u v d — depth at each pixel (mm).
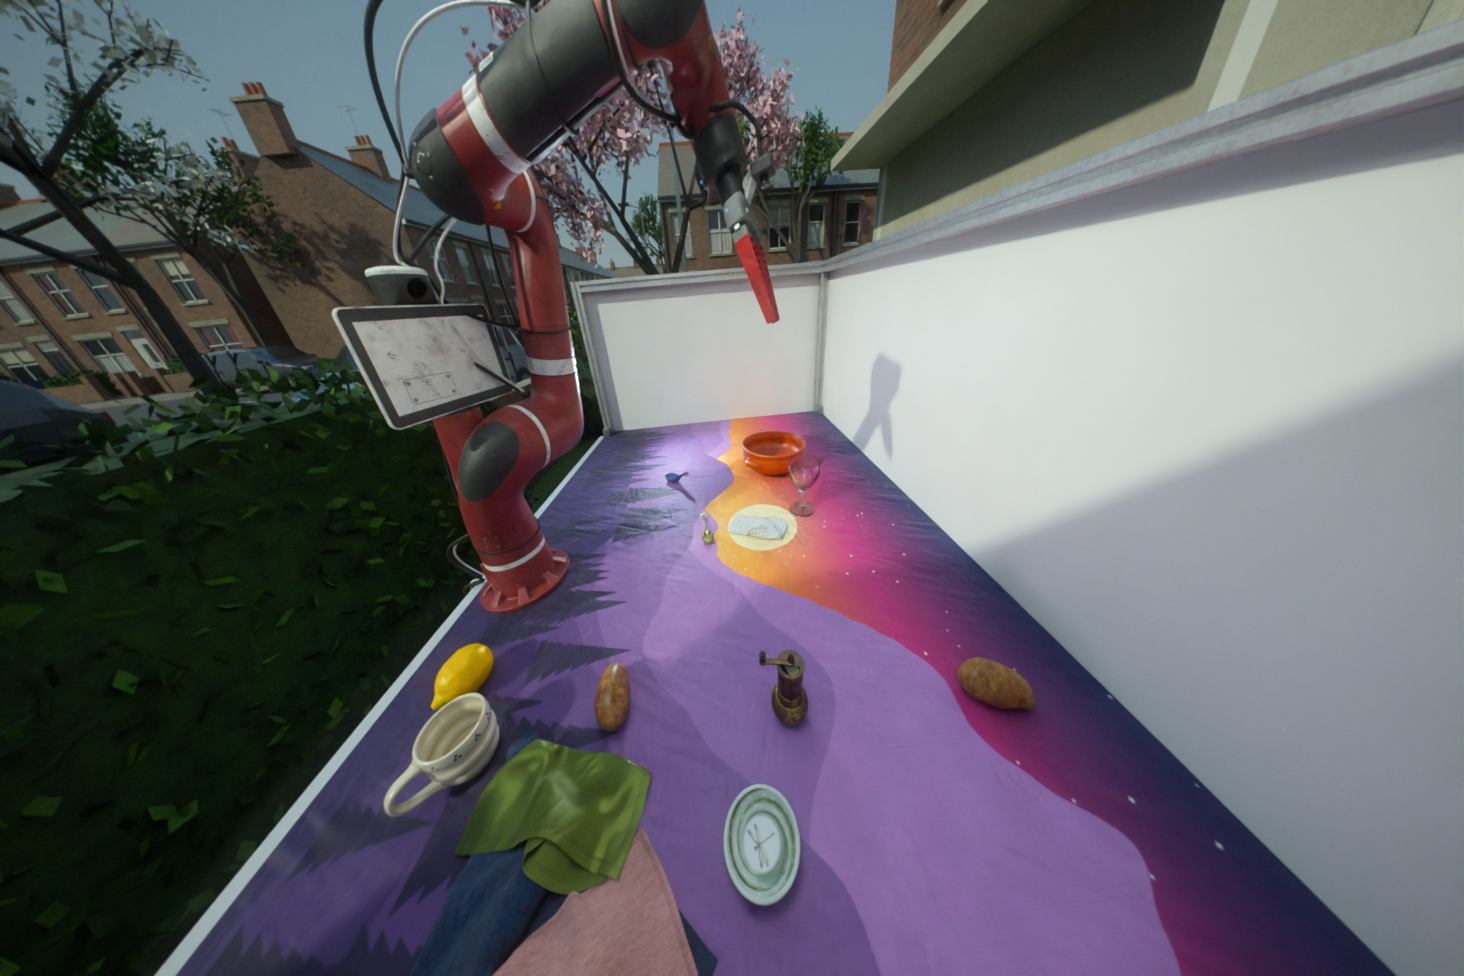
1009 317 616
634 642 636
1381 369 267
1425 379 249
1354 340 278
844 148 3609
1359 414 278
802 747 467
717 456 1388
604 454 1505
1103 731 454
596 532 968
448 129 413
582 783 439
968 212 647
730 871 352
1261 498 337
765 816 400
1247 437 343
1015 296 600
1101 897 331
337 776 474
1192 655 400
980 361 693
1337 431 290
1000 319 636
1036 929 318
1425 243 244
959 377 757
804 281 1561
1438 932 257
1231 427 354
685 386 1721
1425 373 249
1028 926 320
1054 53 2004
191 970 328
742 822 395
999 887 343
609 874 366
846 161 3774
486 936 302
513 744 474
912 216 3526
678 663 592
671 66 422
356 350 462
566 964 297
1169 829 368
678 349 1641
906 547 812
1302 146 294
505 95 392
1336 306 285
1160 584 426
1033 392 581
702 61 430
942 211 3080
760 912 342
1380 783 280
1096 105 1818
